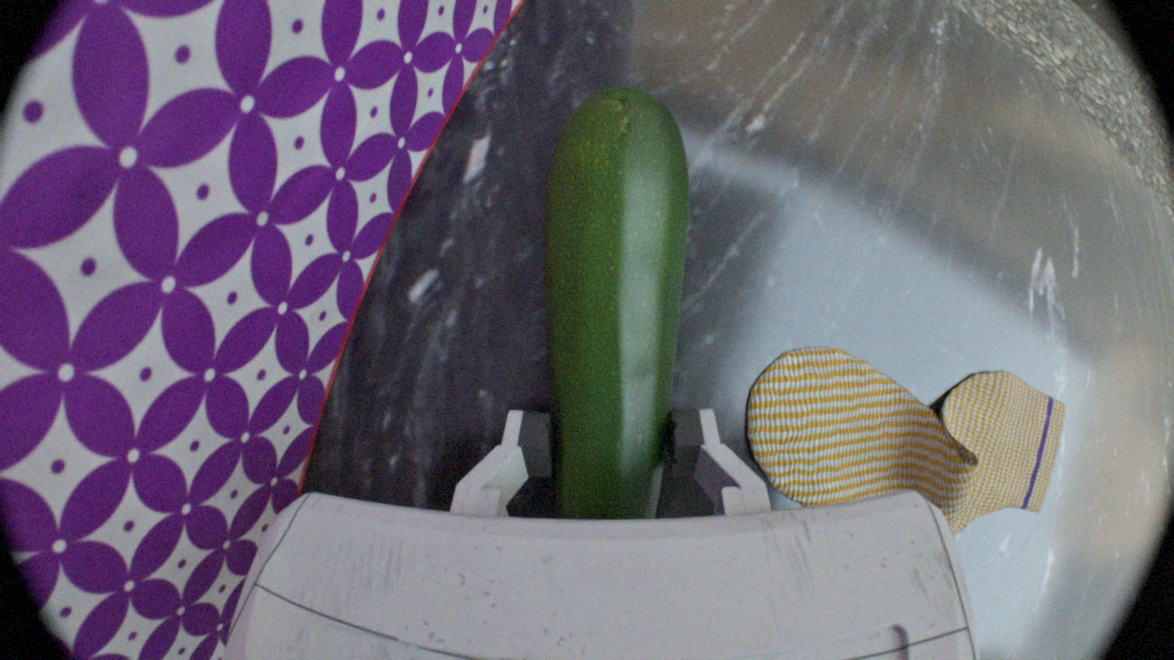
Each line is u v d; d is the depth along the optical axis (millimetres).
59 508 51
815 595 82
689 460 139
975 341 169
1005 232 173
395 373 180
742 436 171
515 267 182
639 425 137
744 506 113
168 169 69
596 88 189
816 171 180
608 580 92
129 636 71
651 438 139
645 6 193
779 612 81
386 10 115
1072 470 156
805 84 185
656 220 133
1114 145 956
